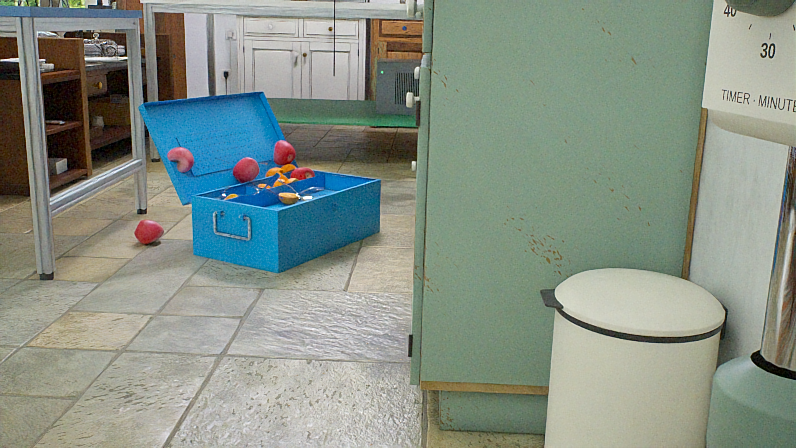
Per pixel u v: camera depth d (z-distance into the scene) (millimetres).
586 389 1151
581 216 1384
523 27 1312
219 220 2487
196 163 2665
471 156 1366
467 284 1422
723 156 1265
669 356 1099
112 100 4641
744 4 269
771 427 302
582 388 1156
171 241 2719
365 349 1876
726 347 1224
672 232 1384
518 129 1352
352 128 5642
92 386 1651
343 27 5602
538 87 1334
